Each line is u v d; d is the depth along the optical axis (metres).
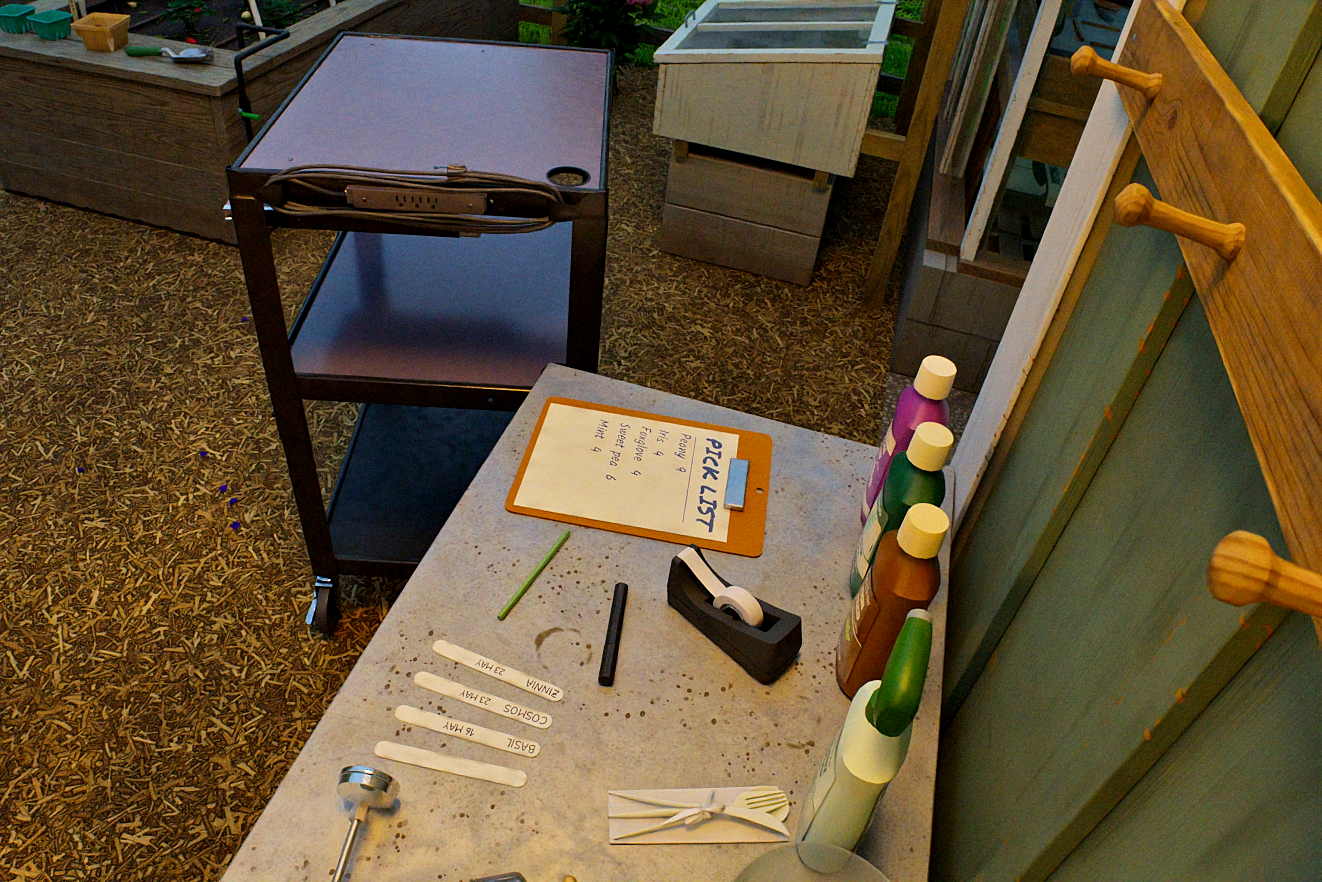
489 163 1.380
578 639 0.971
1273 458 0.399
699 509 1.132
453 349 1.645
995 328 2.691
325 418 2.452
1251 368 0.442
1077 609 0.712
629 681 0.938
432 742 0.860
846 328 3.056
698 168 3.062
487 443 2.162
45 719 1.697
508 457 1.173
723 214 3.143
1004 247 3.215
